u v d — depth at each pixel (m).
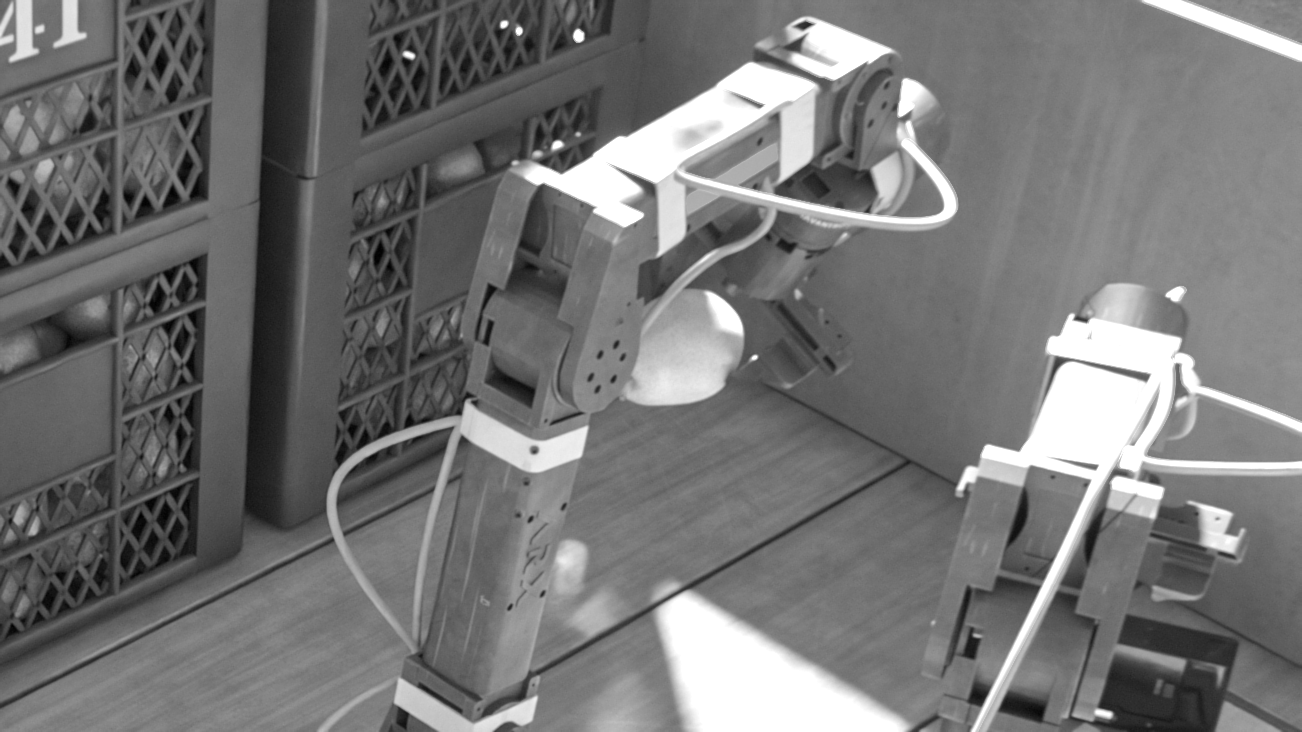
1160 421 1.345
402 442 2.049
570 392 1.480
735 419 2.149
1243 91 1.760
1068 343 1.456
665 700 1.861
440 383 2.081
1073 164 1.882
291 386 1.925
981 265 1.976
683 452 2.109
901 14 1.942
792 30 1.578
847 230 1.716
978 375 2.019
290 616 1.929
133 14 1.639
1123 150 1.847
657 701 1.860
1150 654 1.798
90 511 1.878
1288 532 1.867
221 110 1.729
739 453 2.110
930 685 1.881
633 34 1.997
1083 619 1.295
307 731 1.827
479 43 1.995
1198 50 1.773
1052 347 1.496
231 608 1.935
